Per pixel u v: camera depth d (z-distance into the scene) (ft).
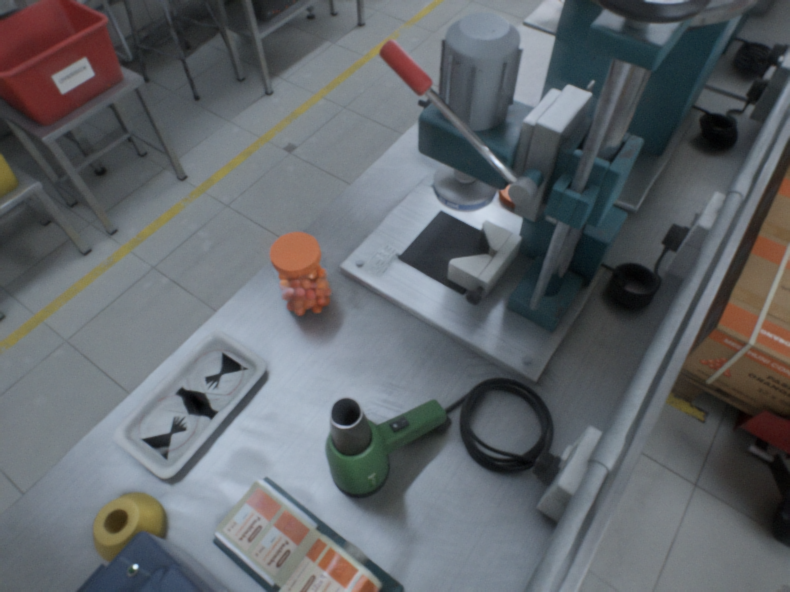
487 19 2.125
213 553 2.447
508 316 3.045
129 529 2.339
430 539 2.467
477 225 3.427
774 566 4.869
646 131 3.622
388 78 9.031
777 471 4.989
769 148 3.077
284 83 8.995
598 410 2.802
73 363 6.121
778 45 4.071
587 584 4.810
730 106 4.162
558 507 2.258
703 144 3.926
